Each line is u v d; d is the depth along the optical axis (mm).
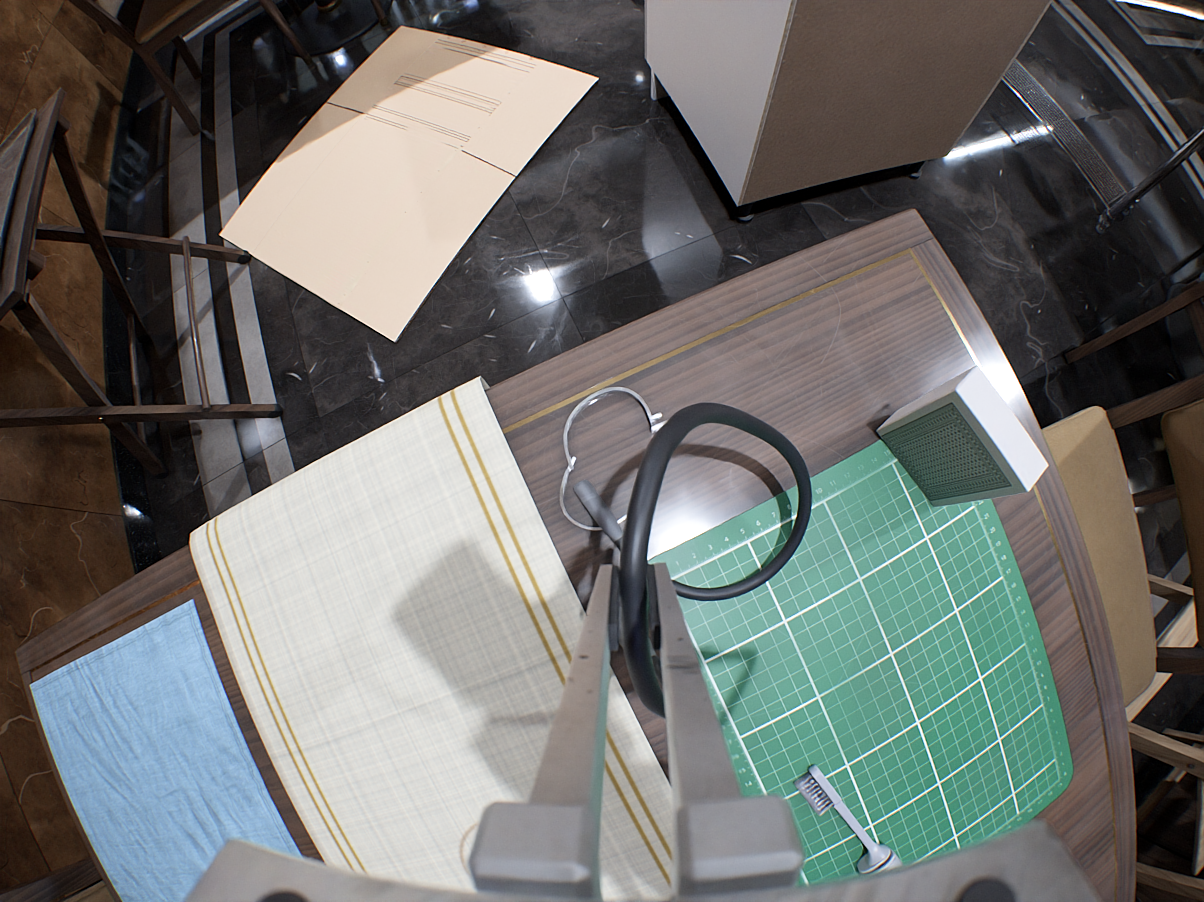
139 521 1074
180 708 298
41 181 490
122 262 1279
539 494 308
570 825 53
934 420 235
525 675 289
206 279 1242
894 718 264
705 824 51
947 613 272
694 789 60
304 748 288
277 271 1219
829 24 585
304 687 296
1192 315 629
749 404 308
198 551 313
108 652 310
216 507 1119
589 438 311
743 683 277
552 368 321
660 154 1187
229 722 295
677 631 105
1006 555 274
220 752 291
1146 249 1047
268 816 280
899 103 799
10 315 788
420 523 309
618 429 311
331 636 301
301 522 312
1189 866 392
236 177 1304
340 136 1276
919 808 251
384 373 1139
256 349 1182
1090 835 225
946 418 225
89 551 884
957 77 737
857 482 291
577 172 1193
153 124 1431
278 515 314
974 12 563
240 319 1204
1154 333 1003
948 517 283
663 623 109
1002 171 1121
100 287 1165
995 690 260
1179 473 439
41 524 766
